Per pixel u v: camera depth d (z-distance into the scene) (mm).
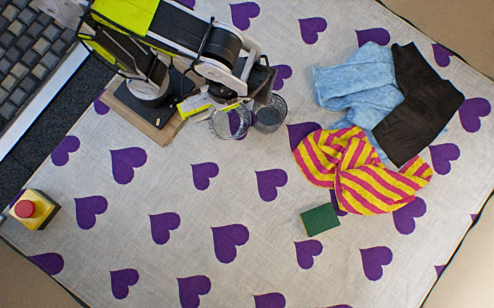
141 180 921
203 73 582
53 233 899
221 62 569
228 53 552
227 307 884
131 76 770
